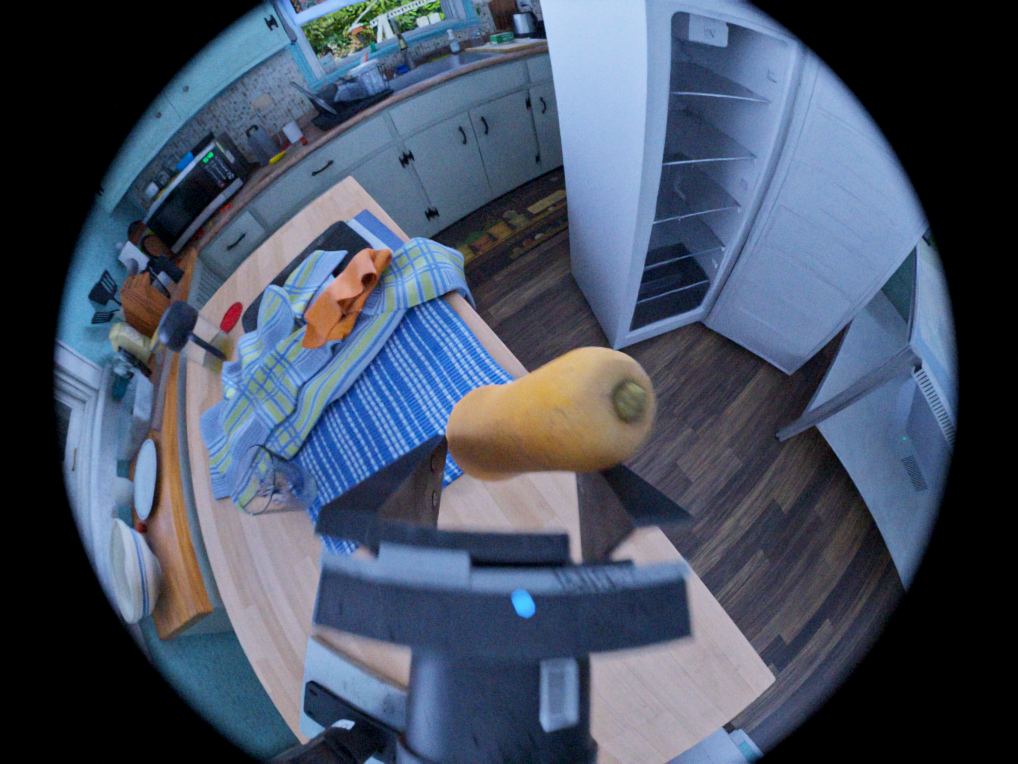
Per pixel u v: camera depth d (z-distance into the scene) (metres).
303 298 0.460
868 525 0.736
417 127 1.190
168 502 0.382
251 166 1.167
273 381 0.414
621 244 0.834
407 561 0.069
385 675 0.261
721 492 1.027
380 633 0.059
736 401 1.141
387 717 0.222
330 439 0.389
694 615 0.238
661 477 1.104
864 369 0.815
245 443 0.372
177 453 0.468
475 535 0.074
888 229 0.344
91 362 0.403
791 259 0.709
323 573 0.069
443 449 0.170
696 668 0.210
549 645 0.059
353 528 0.078
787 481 0.963
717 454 1.084
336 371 0.397
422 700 0.055
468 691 0.054
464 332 0.409
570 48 0.486
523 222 1.719
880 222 0.355
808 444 0.988
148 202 0.802
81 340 0.374
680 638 0.056
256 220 1.039
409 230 1.629
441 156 1.379
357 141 1.074
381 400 0.396
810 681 0.520
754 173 0.601
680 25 0.305
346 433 0.386
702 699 0.188
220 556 0.352
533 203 1.775
